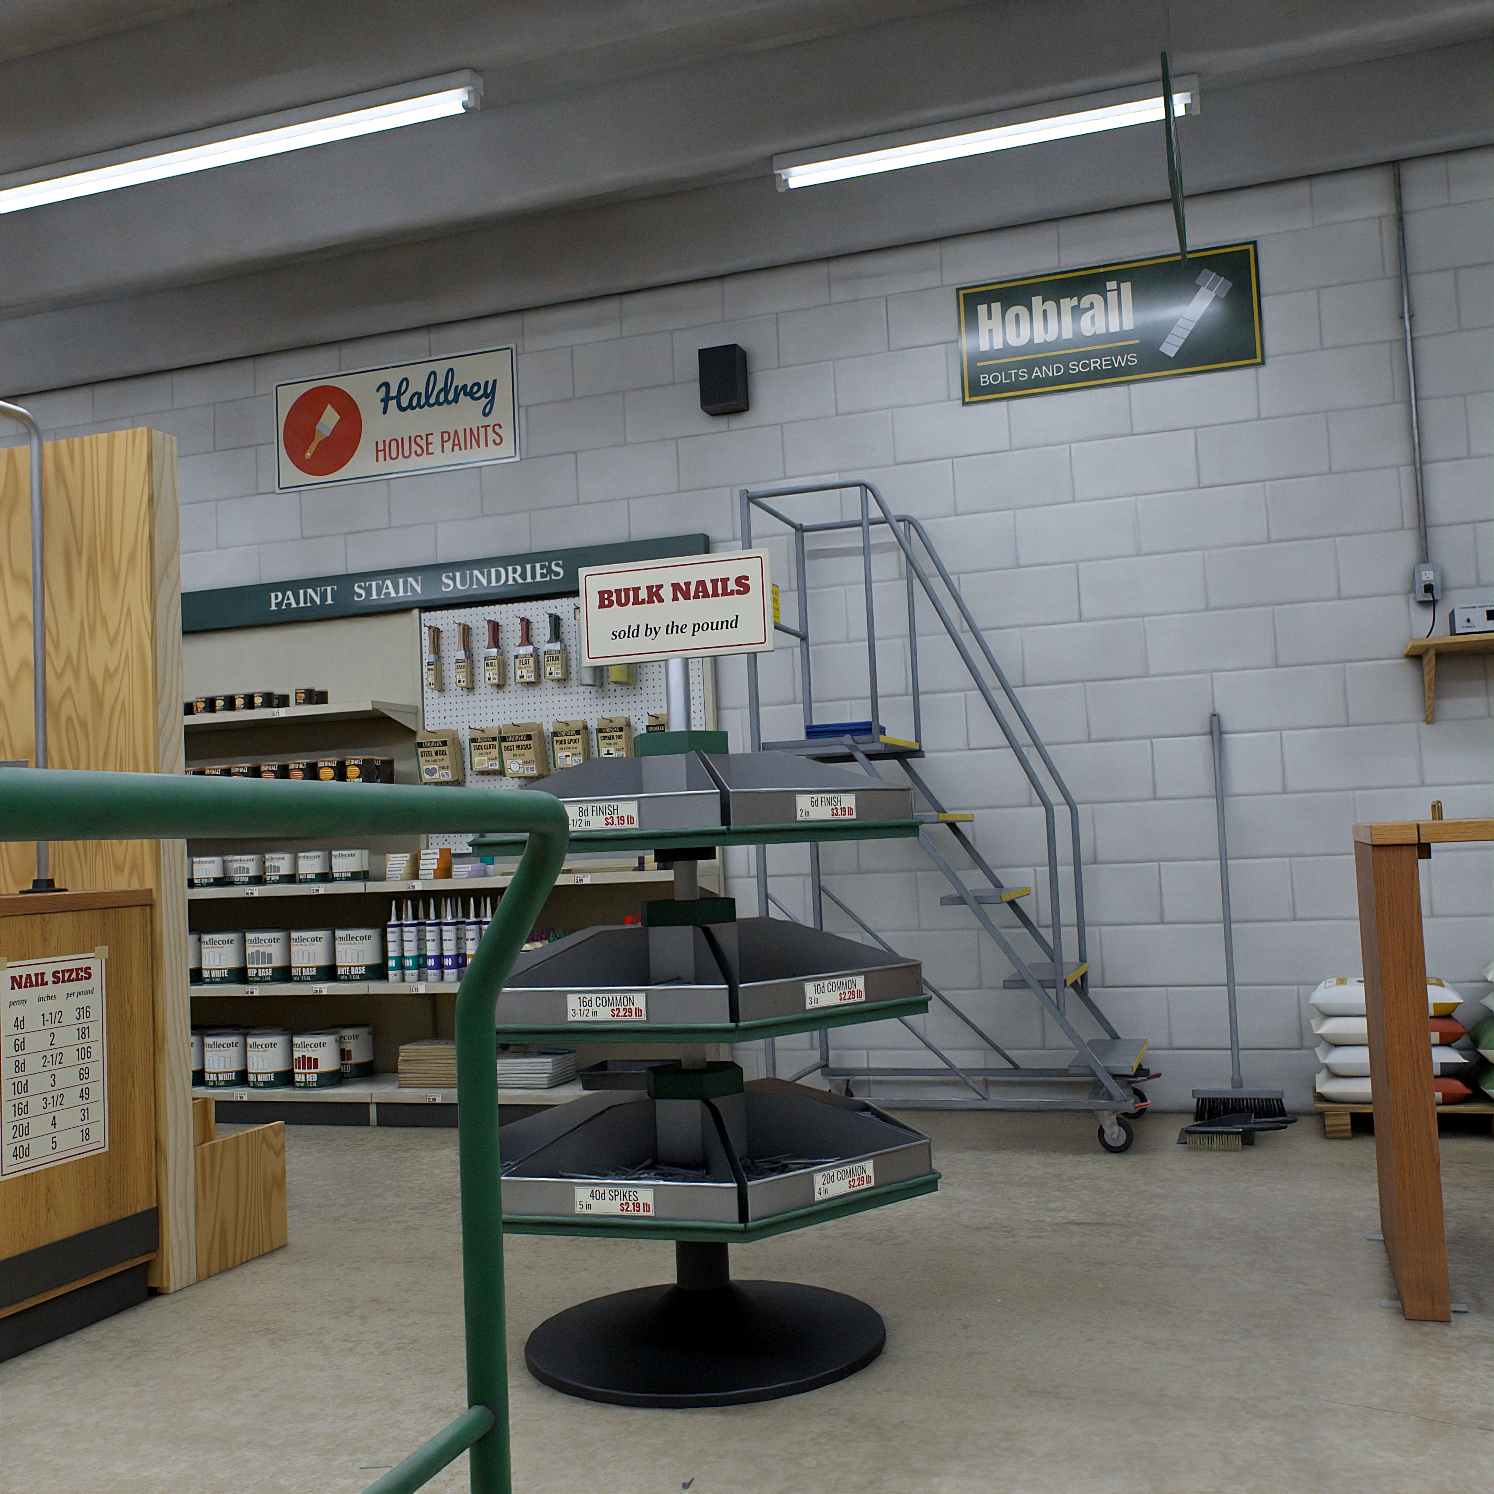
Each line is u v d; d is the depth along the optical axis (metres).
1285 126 4.914
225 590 6.215
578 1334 2.861
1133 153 5.064
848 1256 3.471
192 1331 3.134
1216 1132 4.416
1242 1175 4.085
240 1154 3.674
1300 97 4.896
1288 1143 4.459
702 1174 2.653
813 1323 2.845
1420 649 4.690
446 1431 0.995
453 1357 2.897
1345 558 4.918
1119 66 4.279
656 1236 2.535
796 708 5.484
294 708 5.722
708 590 2.979
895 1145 2.808
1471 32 4.699
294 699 6.142
